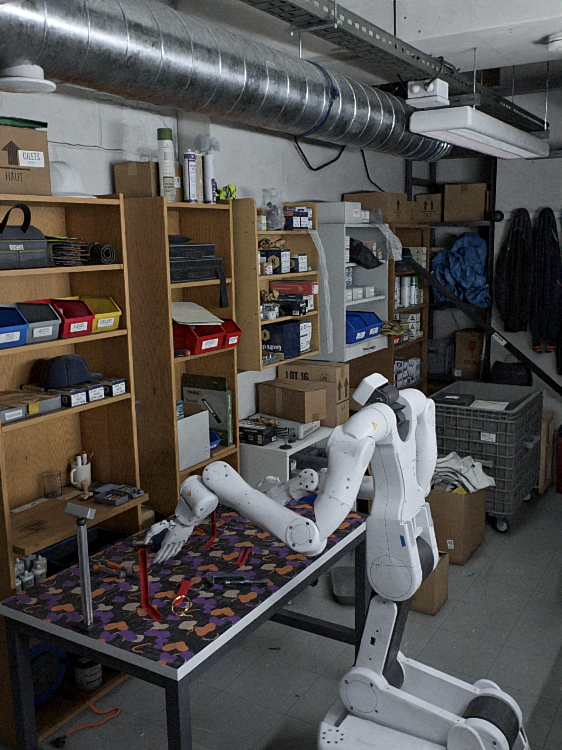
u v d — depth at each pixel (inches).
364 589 114.61
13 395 104.82
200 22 80.13
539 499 199.99
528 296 197.94
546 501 198.39
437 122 121.60
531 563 161.31
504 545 170.90
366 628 87.01
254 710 112.90
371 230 181.73
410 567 81.20
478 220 215.24
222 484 77.84
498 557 164.63
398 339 191.03
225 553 101.17
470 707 84.73
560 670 121.66
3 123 93.35
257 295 137.26
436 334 250.13
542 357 208.18
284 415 148.91
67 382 108.58
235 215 136.82
